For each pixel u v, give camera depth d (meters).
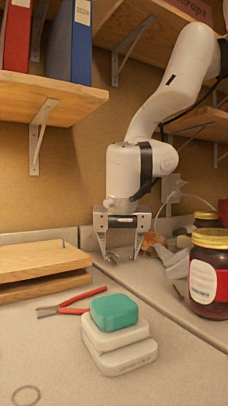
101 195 0.721
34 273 0.385
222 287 0.296
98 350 0.231
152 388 0.200
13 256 0.447
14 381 0.202
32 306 0.357
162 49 0.699
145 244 0.616
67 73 0.436
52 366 0.228
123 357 0.225
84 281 0.440
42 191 0.623
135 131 0.526
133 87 0.766
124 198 0.463
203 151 0.974
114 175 0.444
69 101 0.444
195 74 0.425
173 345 0.264
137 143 0.486
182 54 0.421
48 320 0.319
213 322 0.308
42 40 0.596
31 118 0.548
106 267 0.541
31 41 0.581
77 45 0.423
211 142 1.002
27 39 0.373
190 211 0.947
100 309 0.253
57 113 0.517
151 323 0.313
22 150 0.590
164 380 0.209
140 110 0.503
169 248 0.704
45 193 0.627
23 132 0.588
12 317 0.322
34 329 0.295
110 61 0.714
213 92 0.994
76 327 0.304
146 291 0.415
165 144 0.459
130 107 0.764
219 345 0.263
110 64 0.715
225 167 1.066
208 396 0.185
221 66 0.480
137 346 0.243
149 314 0.337
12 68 0.364
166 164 0.456
